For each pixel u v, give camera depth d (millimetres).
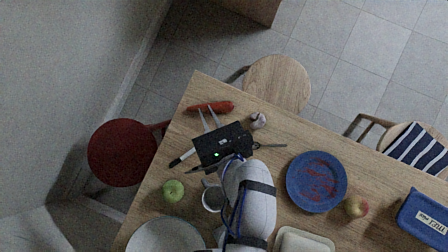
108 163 1425
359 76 1899
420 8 1923
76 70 1284
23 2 900
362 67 1902
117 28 1456
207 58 1907
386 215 1120
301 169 1123
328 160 1115
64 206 1625
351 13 1922
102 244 1399
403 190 1125
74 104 1384
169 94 1894
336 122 1882
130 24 1563
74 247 1273
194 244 1088
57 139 1379
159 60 1907
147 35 1797
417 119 1883
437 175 1396
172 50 1911
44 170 1392
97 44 1350
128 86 1836
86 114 1530
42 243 1206
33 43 998
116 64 1603
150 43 1877
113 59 1549
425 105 1887
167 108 1889
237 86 1897
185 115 1143
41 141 1271
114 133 1432
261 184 678
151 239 1098
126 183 1417
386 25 1917
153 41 1910
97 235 1464
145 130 1431
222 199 1118
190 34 1917
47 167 1405
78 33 1192
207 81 1151
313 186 1120
